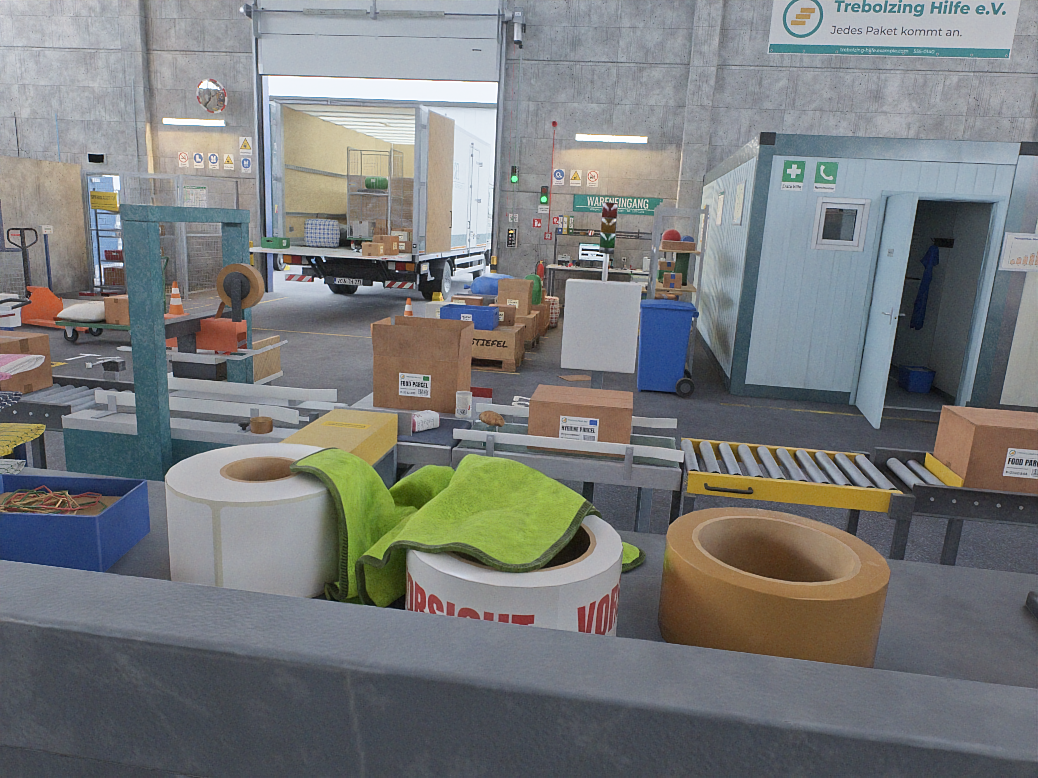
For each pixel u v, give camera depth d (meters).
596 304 3.161
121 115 14.326
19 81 14.471
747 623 0.334
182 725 0.187
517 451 2.905
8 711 0.194
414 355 3.400
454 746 0.177
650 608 0.410
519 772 0.176
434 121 12.293
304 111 12.975
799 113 12.613
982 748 0.159
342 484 0.401
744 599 0.333
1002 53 11.982
